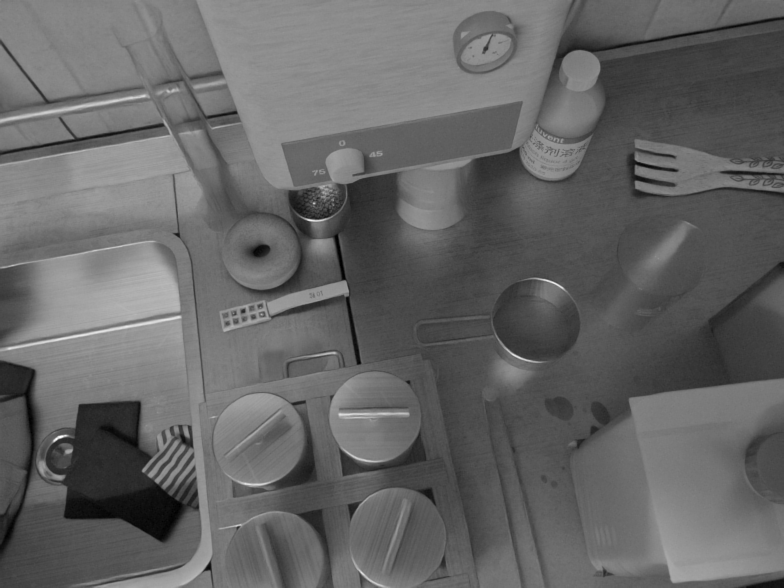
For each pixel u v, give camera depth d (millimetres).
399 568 611
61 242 875
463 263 854
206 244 870
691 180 877
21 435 995
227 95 837
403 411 639
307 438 723
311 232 853
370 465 711
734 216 867
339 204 860
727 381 798
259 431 636
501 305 831
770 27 863
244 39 465
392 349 819
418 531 621
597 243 859
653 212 871
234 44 470
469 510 757
